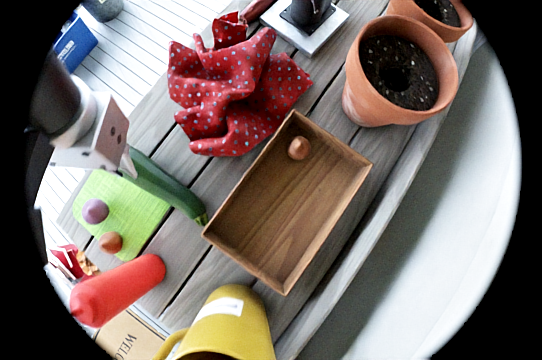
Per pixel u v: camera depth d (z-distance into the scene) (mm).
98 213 338
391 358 237
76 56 1289
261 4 406
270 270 355
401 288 308
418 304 264
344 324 371
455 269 248
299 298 352
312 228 366
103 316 198
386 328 281
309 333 282
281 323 345
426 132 354
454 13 321
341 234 370
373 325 305
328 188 377
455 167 375
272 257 358
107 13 1345
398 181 344
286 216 368
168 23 1412
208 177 380
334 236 369
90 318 187
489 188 270
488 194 267
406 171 340
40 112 116
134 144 386
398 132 399
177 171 380
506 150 270
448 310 211
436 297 247
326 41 425
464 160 350
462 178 332
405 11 303
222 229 363
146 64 1360
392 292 318
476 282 201
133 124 392
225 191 377
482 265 207
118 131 197
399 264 356
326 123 399
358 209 376
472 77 475
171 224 367
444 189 369
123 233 361
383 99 257
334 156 386
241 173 382
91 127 162
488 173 286
